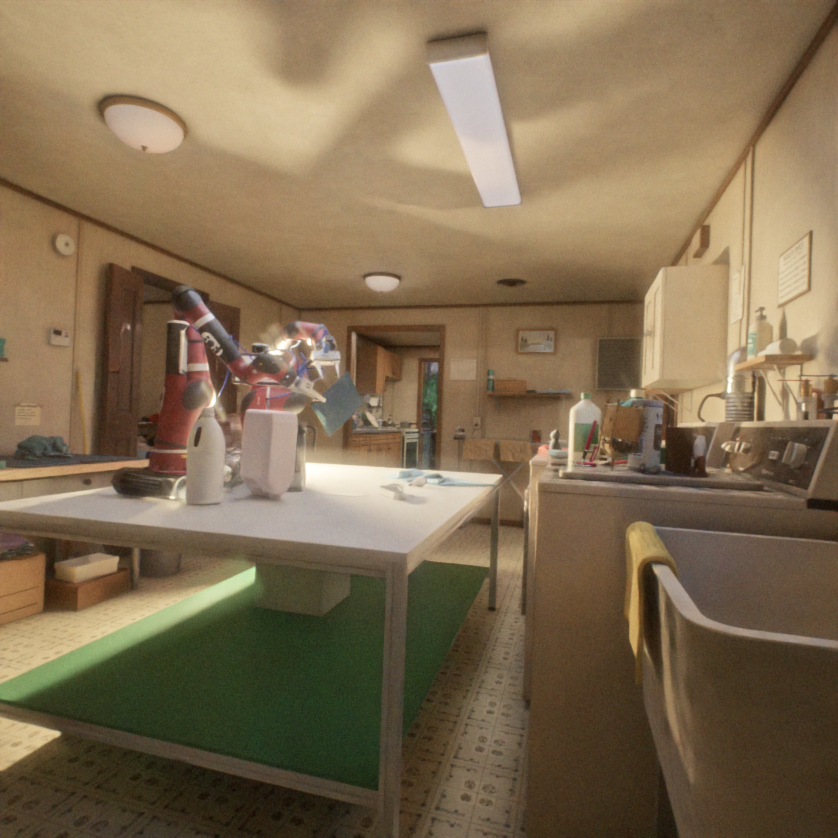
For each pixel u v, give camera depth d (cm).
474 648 243.9
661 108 204.2
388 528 140.2
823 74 161.3
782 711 51.6
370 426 752.4
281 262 428.8
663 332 260.2
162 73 194.4
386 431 727.4
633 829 114.5
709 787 55.5
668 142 228.1
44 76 198.7
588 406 193.2
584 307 523.9
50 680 156.7
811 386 152.5
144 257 389.9
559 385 529.1
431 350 867.4
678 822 68.2
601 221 318.4
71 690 151.6
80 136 241.7
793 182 181.1
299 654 180.0
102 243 355.0
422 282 474.3
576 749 118.0
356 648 186.4
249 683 159.4
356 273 453.0
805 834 51.6
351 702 150.9
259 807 140.2
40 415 317.5
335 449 595.4
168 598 294.0
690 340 256.8
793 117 183.0
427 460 992.5
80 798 141.0
